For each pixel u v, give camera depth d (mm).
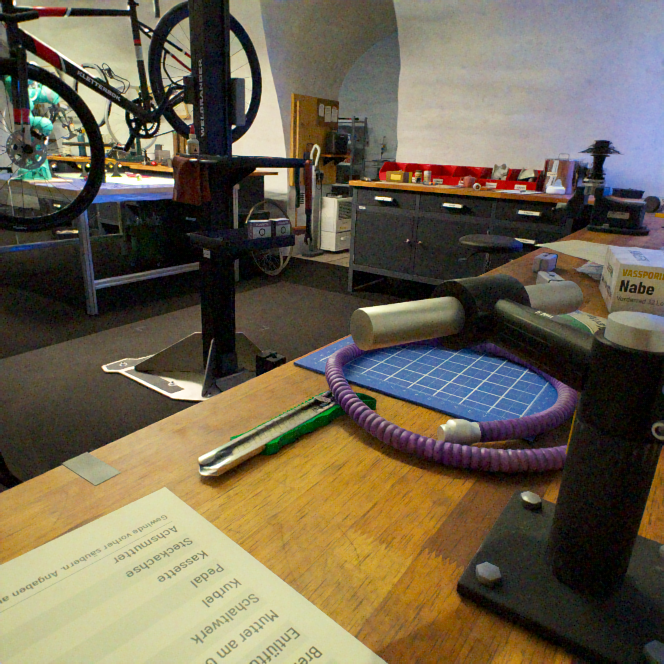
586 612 250
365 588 268
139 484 342
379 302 3885
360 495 341
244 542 296
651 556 287
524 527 306
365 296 4037
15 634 235
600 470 241
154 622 244
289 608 254
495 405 465
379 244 3893
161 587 263
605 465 239
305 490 343
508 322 283
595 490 244
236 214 4091
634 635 239
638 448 232
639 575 274
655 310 749
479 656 235
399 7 3664
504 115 3755
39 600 253
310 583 270
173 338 2984
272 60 4601
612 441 234
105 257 4981
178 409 2192
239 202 4597
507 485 358
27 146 2201
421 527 314
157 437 397
